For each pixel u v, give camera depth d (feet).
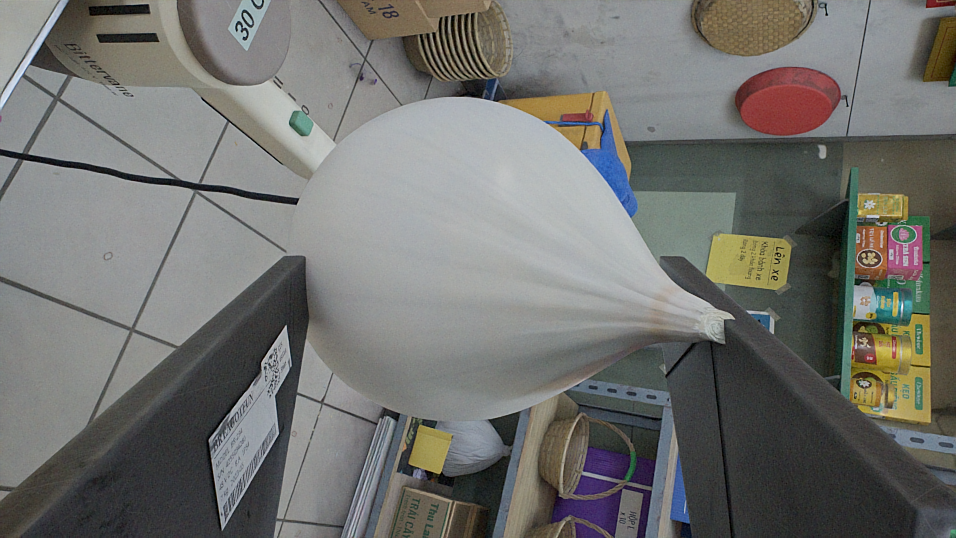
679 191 7.262
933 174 6.230
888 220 5.734
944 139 6.310
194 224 4.128
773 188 6.825
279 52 1.153
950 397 5.404
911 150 6.414
